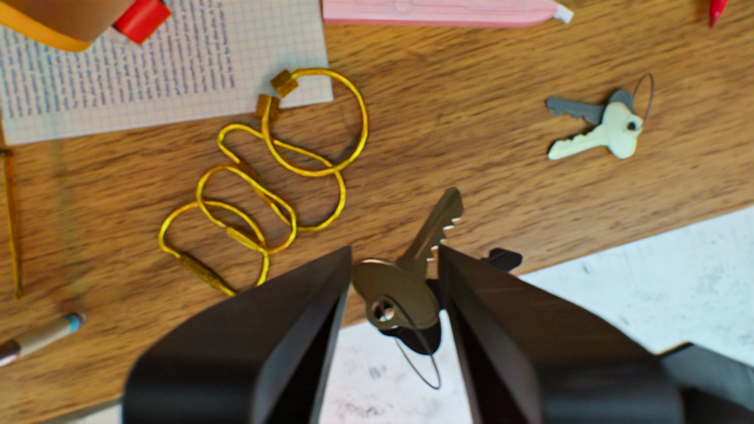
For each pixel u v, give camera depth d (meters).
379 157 0.270
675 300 0.472
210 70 0.265
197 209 0.270
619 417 0.068
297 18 0.263
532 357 0.073
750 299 0.473
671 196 0.273
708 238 0.468
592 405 0.068
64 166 0.268
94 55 0.264
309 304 0.098
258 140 0.268
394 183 0.271
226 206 0.267
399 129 0.269
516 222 0.273
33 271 0.272
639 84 0.262
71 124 0.266
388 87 0.267
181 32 0.263
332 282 0.119
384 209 0.272
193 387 0.070
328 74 0.259
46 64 0.264
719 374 0.469
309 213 0.271
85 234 0.271
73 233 0.271
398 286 0.148
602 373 0.070
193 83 0.265
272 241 0.272
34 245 0.271
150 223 0.271
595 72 0.268
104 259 0.272
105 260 0.272
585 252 0.274
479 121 0.269
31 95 0.265
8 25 0.142
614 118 0.263
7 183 0.256
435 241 0.152
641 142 0.270
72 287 0.273
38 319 0.274
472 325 0.106
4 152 0.252
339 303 0.130
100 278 0.273
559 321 0.086
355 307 0.275
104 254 0.272
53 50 0.263
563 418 0.068
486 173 0.271
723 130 0.270
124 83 0.265
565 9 0.259
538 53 0.267
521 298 0.097
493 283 0.107
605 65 0.267
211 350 0.076
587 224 0.273
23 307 0.273
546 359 0.072
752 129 0.271
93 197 0.269
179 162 0.269
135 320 0.274
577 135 0.270
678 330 0.474
